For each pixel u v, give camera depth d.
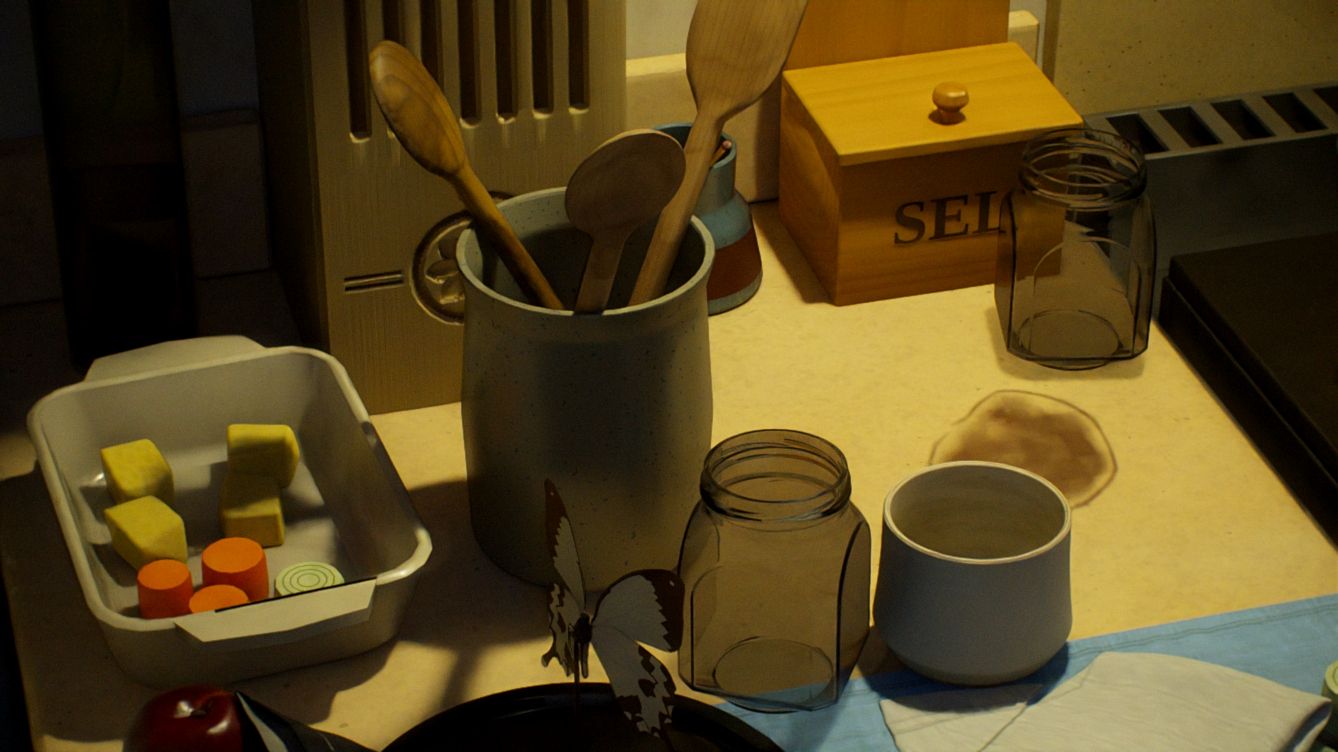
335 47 1.395
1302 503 1.500
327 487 1.439
